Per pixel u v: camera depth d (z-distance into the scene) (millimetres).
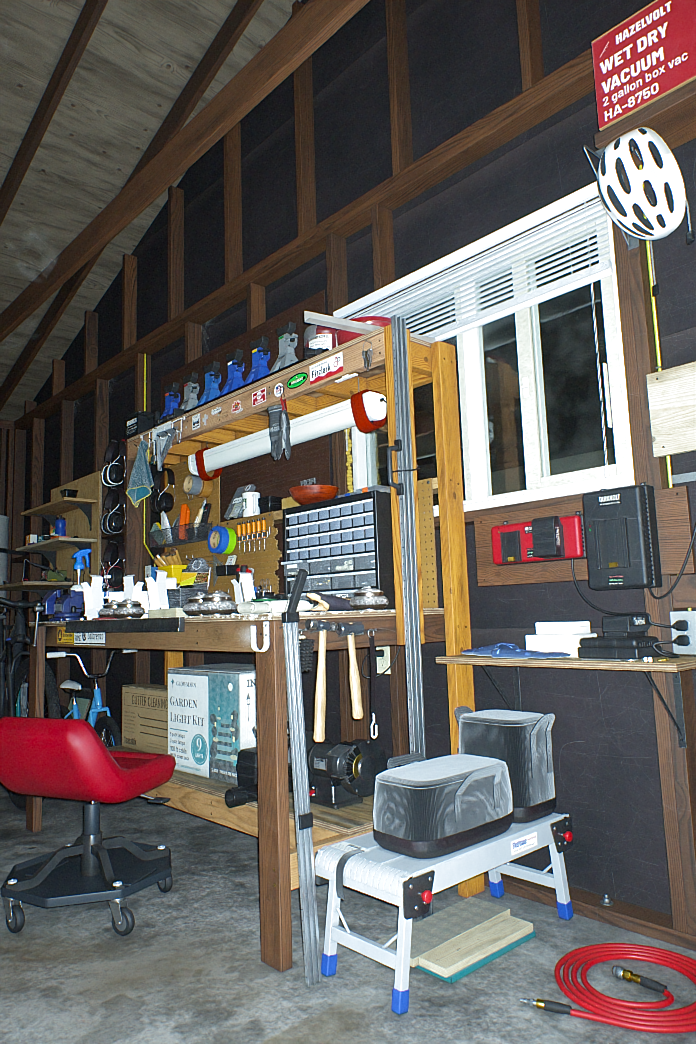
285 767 1908
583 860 2201
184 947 1984
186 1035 1563
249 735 2637
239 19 3532
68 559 5074
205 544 3521
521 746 2044
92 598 2951
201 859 2706
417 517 2315
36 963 1917
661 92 1878
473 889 2281
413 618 2216
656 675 1984
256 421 3273
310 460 3158
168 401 3787
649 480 2034
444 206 2797
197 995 1728
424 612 2339
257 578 3191
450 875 1744
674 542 1952
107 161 4248
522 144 2542
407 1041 1515
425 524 2480
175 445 3629
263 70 2385
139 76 3812
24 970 1880
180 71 3838
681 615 1941
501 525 2315
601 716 2188
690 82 1830
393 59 2936
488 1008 1631
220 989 1753
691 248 2077
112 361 4783
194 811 2627
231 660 3680
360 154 3187
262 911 1896
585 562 2143
